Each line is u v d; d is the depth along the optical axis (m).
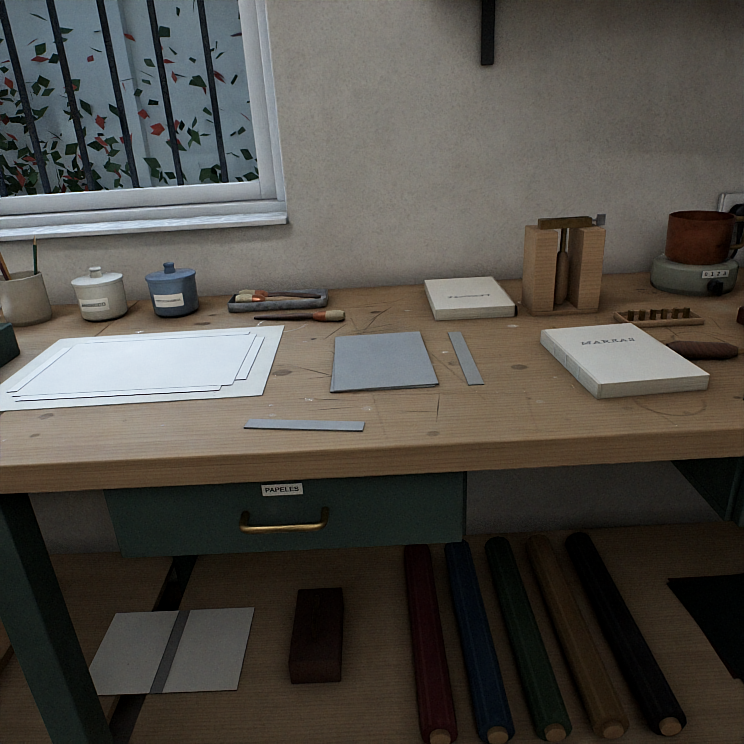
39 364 0.974
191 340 1.037
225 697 1.148
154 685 1.179
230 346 0.998
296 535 0.750
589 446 0.676
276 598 1.382
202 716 1.113
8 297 1.152
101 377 0.903
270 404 0.791
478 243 1.281
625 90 1.162
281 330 1.065
